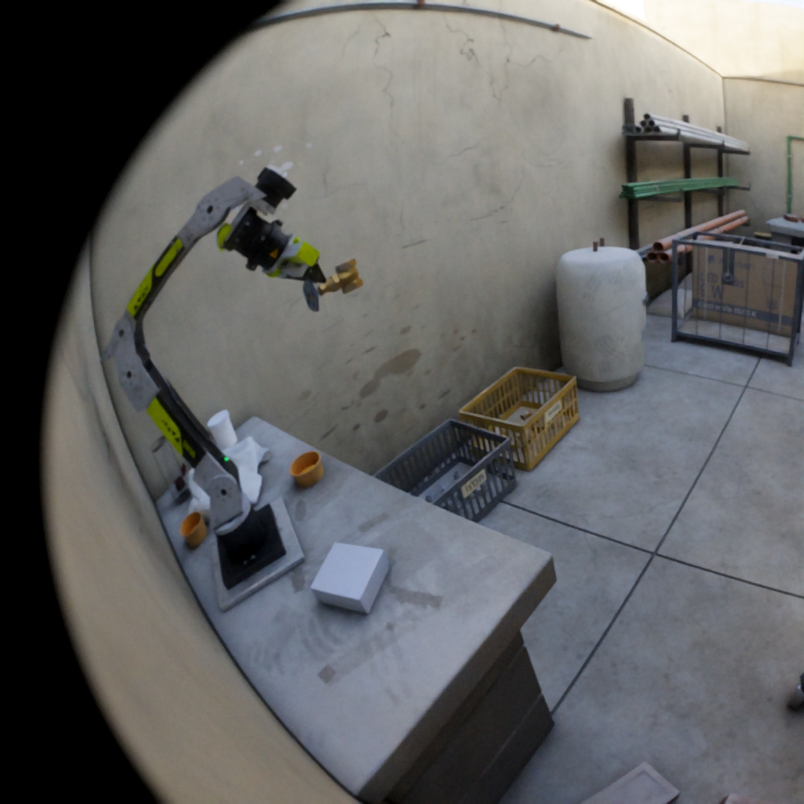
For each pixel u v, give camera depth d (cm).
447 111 121.3
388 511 69.3
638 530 151.2
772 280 220.1
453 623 52.9
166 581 33.1
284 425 112.3
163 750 6.2
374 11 64.5
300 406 116.3
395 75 93.0
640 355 216.9
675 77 263.8
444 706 46.0
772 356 252.5
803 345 266.4
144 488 62.5
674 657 113.3
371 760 36.6
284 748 28.0
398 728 40.6
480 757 68.7
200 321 75.5
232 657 44.2
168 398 40.0
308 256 44.6
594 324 198.7
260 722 28.6
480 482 151.8
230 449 84.6
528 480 173.4
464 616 53.8
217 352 84.0
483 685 65.0
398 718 41.6
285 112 67.7
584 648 117.0
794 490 162.3
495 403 205.7
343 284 58.6
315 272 52.1
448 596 56.2
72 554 6.9
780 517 151.9
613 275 186.4
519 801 81.1
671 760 89.5
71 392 14.0
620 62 196.9
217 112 45.2
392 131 106.6
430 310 155.1
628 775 80.9
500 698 70.9
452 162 135.9
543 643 118.4
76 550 7.8
